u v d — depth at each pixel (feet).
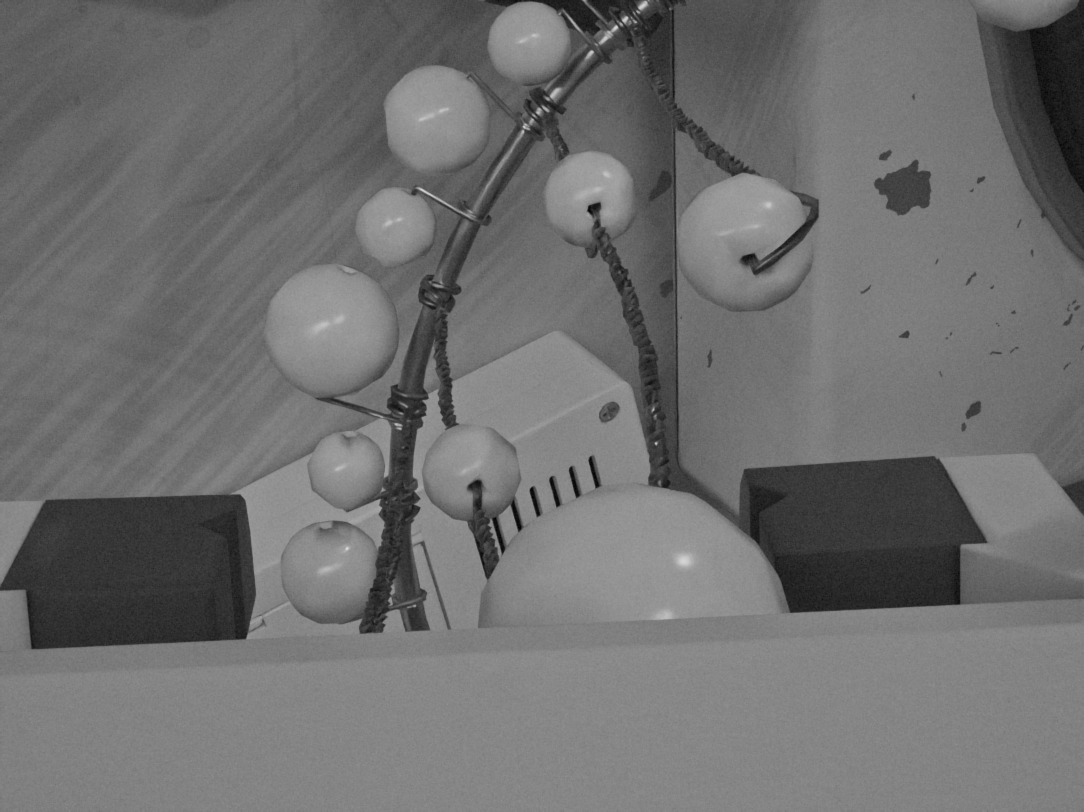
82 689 0.257
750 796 0.227
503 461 0.521
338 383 0.640
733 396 1.529
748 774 0.231
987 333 1.497
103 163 1.399
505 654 0.261
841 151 1.391
